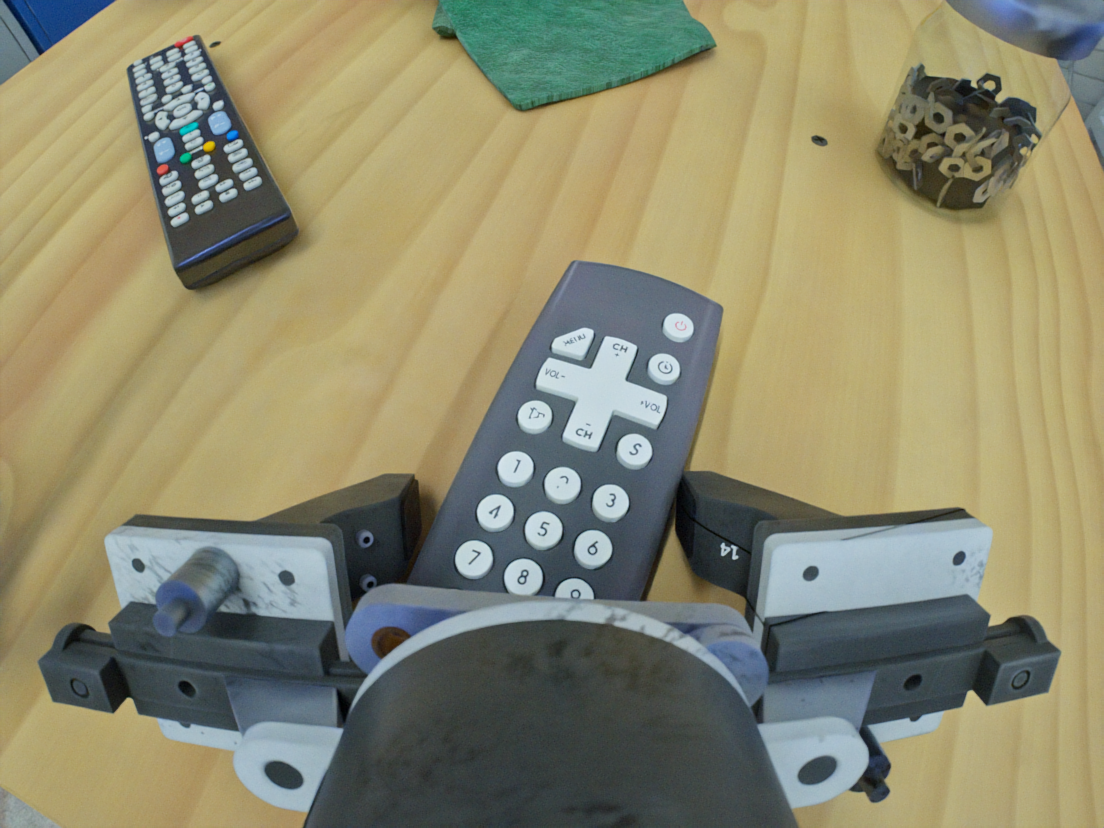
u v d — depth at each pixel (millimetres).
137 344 216
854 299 224
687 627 80
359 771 53
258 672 92
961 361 210
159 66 292
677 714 57
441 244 238
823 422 198
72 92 325
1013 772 137
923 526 100
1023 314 222
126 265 238
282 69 313
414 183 257
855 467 189
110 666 89
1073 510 178
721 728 58
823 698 86
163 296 228
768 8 348
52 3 1041
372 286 228
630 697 57
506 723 53
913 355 211
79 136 296
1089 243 246
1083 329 219
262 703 85
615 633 68
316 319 221
